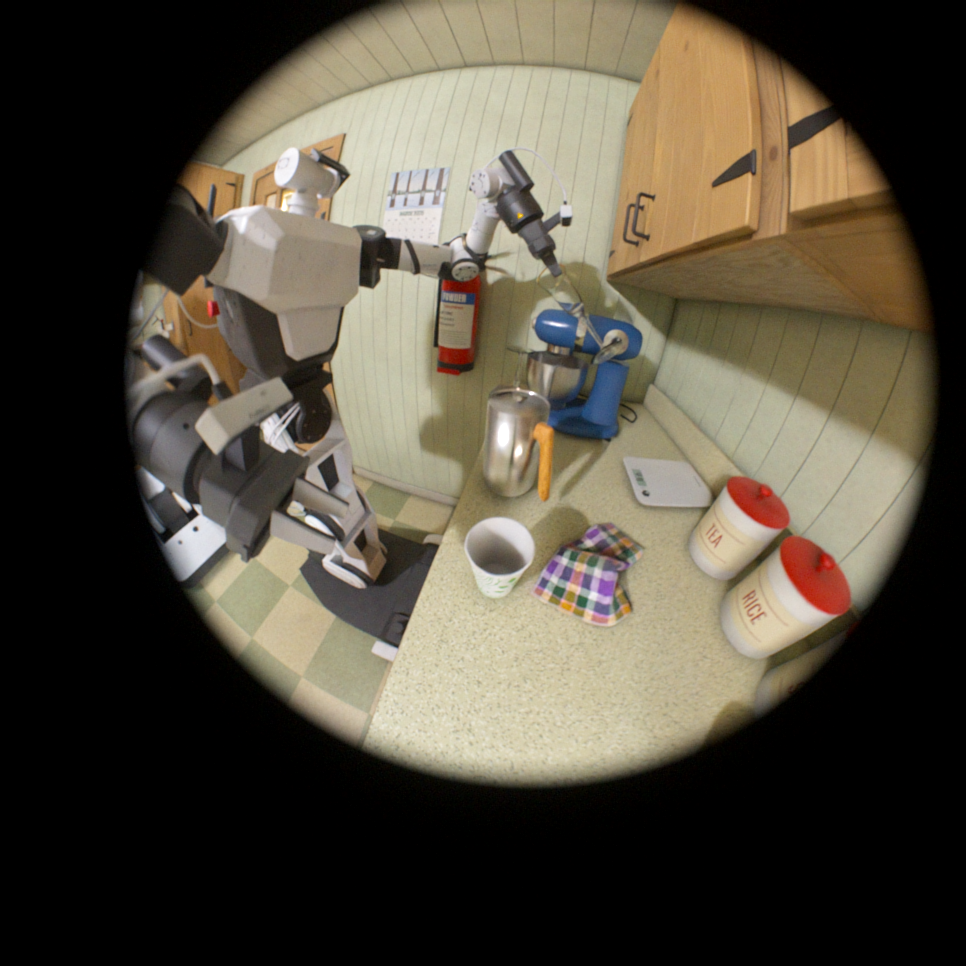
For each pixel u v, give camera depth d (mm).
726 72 102
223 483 83
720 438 510
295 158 171
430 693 109
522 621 209
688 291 582
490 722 92
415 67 469
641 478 489
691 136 218
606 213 750
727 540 249
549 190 734
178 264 83
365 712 239
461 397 1054
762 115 99
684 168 255
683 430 662
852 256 85
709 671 123
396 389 1069
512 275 860
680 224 285
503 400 391
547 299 883
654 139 352
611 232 774
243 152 545
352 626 519
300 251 232
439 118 622
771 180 122
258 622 317
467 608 214
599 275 836
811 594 97
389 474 1289
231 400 88
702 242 241
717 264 282
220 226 129
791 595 114
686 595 236
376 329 970
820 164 60
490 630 192
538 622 210
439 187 741
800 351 299
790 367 323
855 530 125
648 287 733
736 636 147
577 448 610
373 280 493
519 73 529
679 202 283
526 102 590
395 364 1023
